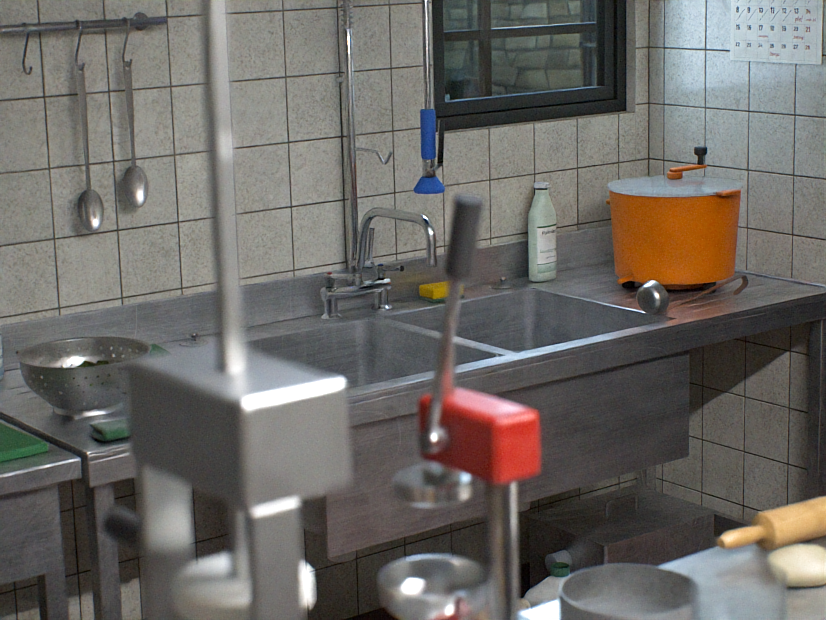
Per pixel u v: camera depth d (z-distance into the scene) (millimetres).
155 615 1332
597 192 4686
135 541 1395
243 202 4006
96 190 3772
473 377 3584
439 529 4525
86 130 3680
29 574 3060
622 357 3840
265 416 1176
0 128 3616
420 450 1755
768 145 4433
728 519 4654
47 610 3101
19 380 3608
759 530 2486
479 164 4420
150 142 3835
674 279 4243
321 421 1205
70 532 3862
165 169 3869
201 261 3962
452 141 4355
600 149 4669
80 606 3908
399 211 3960
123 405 3389
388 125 4226
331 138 4131
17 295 3697
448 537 4548
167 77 3836
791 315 4170
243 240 4022
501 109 4495
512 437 1664
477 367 3589
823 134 4287
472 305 4294
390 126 4230
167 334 3914
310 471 1206
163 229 3889
